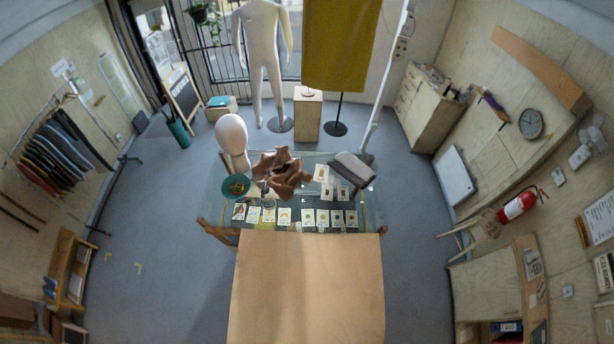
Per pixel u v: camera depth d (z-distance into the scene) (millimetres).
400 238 1728
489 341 719
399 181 2092
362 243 786
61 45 725
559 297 385
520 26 590
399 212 1881
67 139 1017
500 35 716
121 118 2129
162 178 2073
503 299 747
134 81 2222
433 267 1550
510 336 614
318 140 2408
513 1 514
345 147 2353
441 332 1194
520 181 975
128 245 1591
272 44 1585
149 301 1317
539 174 774
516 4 502
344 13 1051
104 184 1920
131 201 1884
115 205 1840
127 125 2285
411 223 1811
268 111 2730
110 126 1936
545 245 651
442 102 1632
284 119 2534
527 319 472
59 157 953
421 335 1210
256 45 1562
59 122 875
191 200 1923
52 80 796
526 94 757
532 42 547
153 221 1767
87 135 1544
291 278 708
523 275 637
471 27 1197
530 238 761
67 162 1008
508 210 1002
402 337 1224
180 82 2001
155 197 1928
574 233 400
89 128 1559
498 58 945
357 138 2448
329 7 1009
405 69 2288
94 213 1724
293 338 582
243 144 806
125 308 1226
